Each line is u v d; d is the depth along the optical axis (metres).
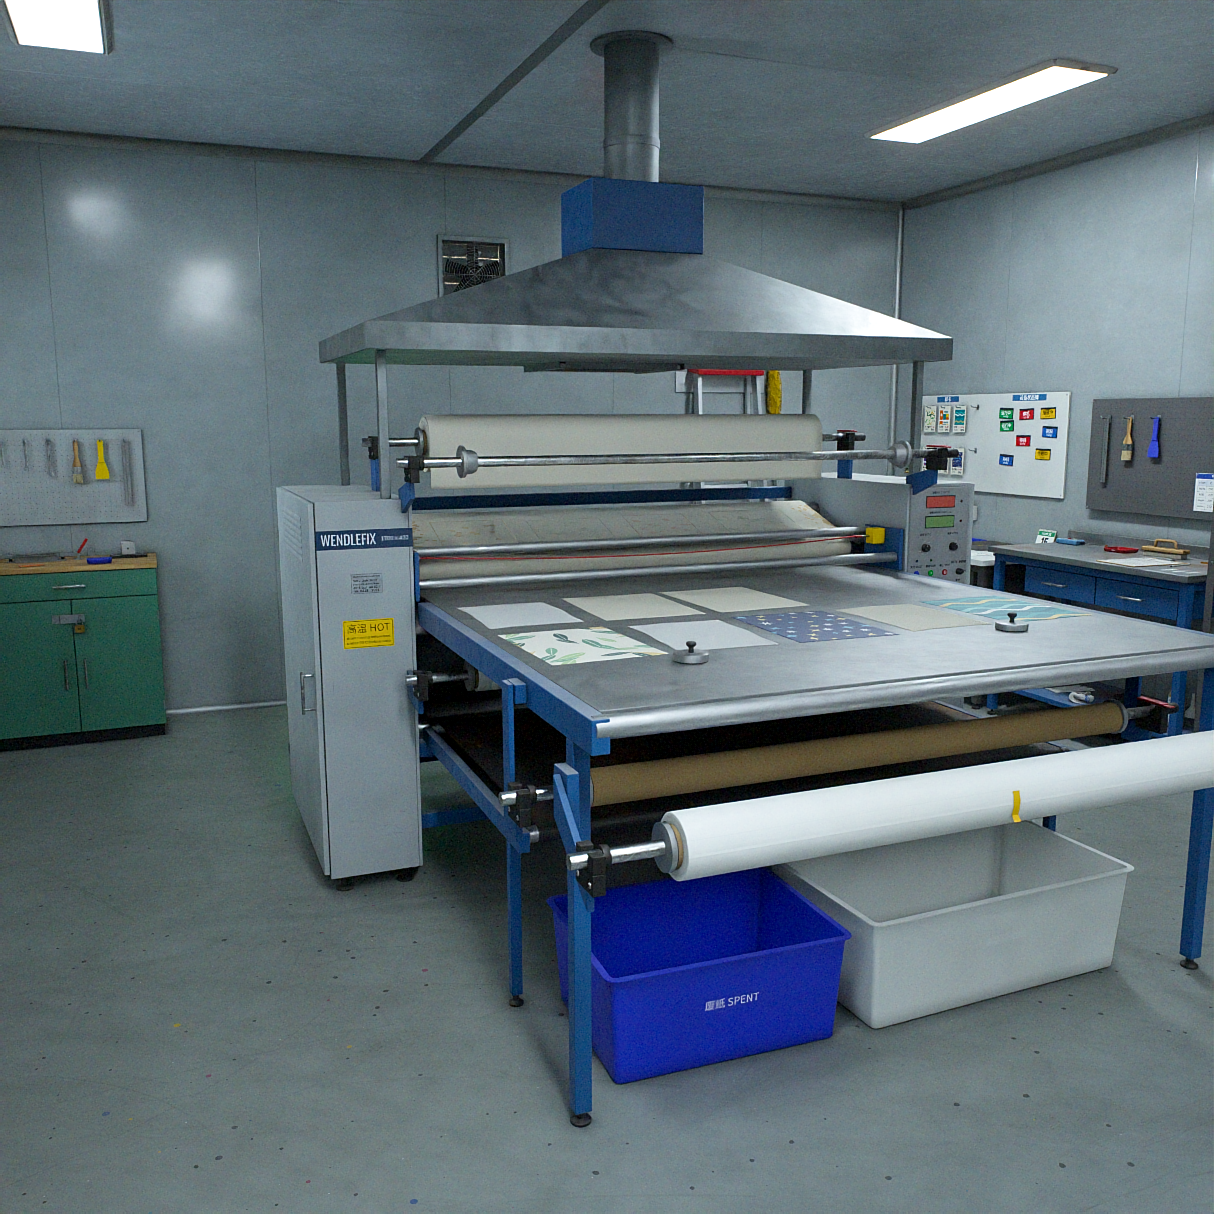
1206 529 5.168
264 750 5.218
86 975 3.115
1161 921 3.433
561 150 5.624
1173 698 4.751
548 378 6.344
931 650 2.828
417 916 3.479
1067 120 5.074
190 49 4.070
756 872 3.156
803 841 2.239
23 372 5.346
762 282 4.059
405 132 5.262
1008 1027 2.839
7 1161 2.336
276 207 5.662
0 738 5.150
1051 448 6.000
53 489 5.458
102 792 4.638
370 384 5.973
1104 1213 2.176
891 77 4.427
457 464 3.414
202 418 5.680
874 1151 2.362
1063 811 2.526
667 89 4.580
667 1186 2.256
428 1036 2.804
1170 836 4.126
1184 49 4.095
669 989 2.585
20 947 3.281
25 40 3.914
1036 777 2.477
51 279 5.332
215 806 4.468
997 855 3.550
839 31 3.895
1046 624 3.178
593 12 3.703
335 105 4.804
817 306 4.044
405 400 6.056
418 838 3.704
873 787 2.350
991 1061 2.690
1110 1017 2.886
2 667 5.108
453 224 6.011
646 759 3.370
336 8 3.665
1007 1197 2.222
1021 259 6.135
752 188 6.570
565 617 3.300
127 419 5.549
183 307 5.569
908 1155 2.349
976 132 5.285
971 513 4.375
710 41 3.996
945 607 3.459
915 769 3.270
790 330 3.889
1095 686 5.664
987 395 6.429
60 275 5.344
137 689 5.344
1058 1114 2.485
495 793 3.207
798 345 3.896
